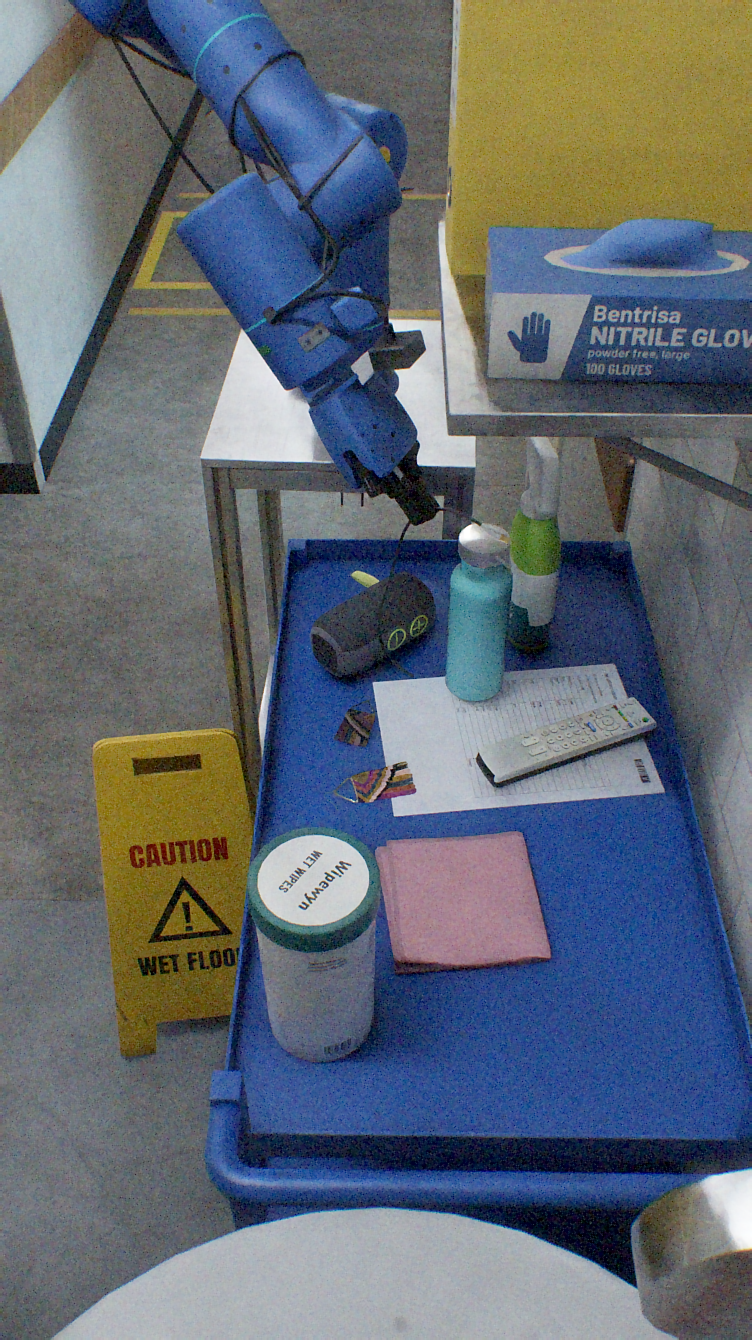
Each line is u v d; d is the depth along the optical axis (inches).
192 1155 71.90
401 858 45.95
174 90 200.70
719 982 42.47
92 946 83.22
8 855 89.34
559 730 50.89
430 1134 36.99
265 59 46.34
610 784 49.65
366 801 48.86
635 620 57.84
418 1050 40.44
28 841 90.37
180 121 206.57
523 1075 39.75
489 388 33.93
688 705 51.85
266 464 66.10
